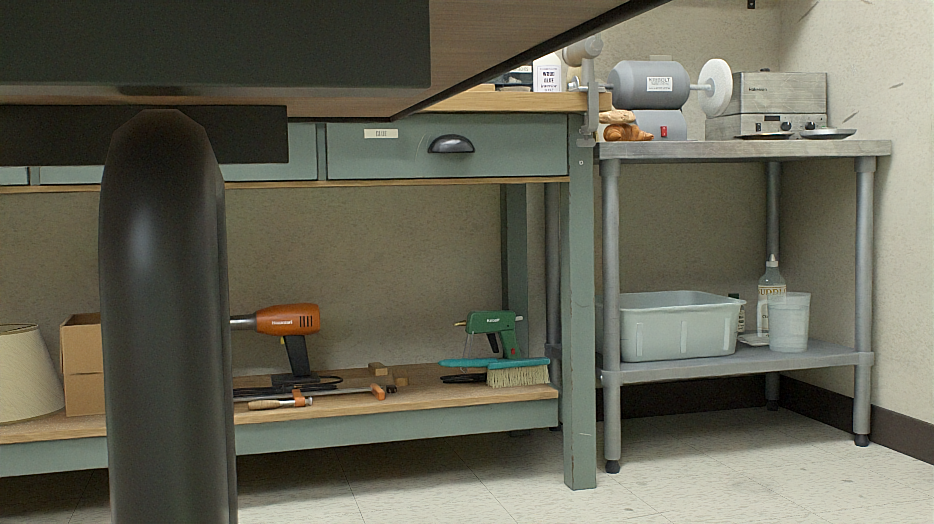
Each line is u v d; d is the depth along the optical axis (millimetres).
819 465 2245
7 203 2265
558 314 2583
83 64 184
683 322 2313
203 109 666
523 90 2159
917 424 2268
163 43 187
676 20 2694
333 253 2481
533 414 2147
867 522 1863
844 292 2537
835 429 2568
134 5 185
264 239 2432
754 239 2811
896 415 2339
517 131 1973
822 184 2612
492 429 2124
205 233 197
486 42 408
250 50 192
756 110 2480
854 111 2467
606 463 2226
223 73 191
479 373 2340
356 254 2498
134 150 199
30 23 181
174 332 190
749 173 2791
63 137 643
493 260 2599
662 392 2752
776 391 2781
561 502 2019
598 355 2414
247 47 192
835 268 2571
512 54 447
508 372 2239
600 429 2619
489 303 2605
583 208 2050
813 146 2260
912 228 2274
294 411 1999
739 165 2780
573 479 2090
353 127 1882
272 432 1993
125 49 185
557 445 2466
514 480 2178
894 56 2312
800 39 2685
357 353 2517
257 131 677
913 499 1992
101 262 194
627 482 2146
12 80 181
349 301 2502
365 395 2141
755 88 2475
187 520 193
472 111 1931
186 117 222
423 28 201
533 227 2624
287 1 193
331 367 2501
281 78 194
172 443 191
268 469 2305
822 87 2528
